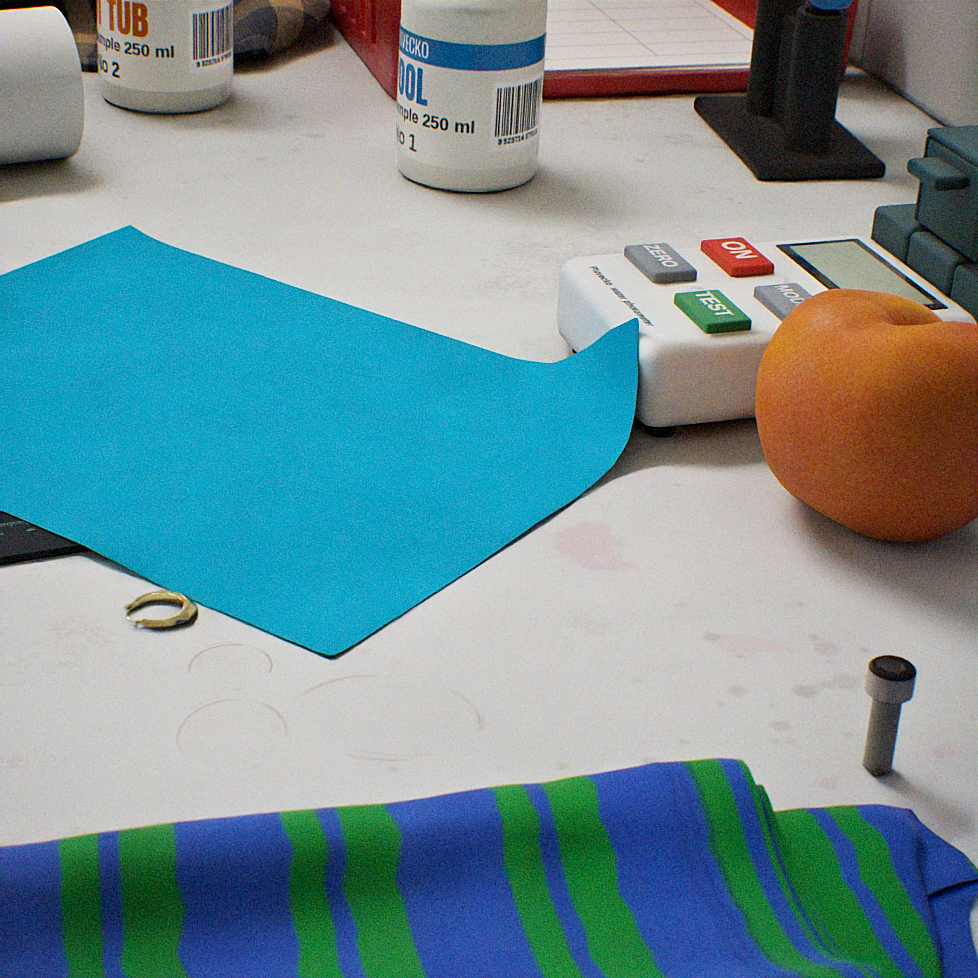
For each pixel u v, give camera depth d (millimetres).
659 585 704
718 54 1206
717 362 787
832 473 711
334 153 1058
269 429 781
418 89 1002
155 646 656
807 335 719
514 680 650
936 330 706
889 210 885
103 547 701
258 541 712
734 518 748
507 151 1011
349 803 591
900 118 1154
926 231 870
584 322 831
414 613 681
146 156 1040
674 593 700
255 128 1085
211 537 711
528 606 688
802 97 1058
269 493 738
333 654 655
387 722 627
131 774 598
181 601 675
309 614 676
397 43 1114
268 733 619
